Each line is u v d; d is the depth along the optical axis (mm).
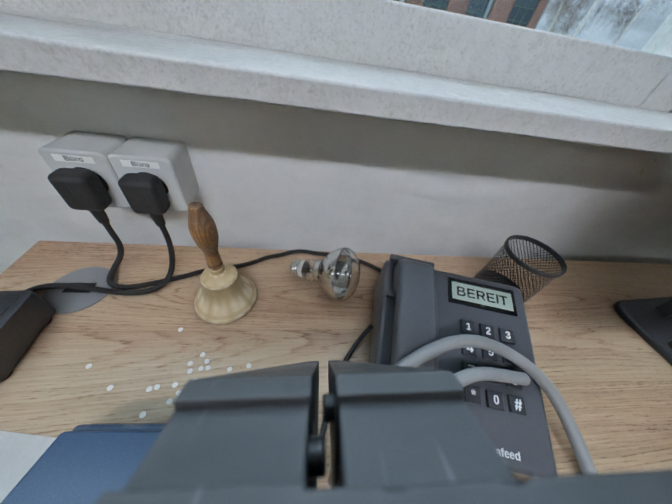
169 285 343
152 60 183
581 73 323
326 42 280
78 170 266
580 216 463
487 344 249
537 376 259
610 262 525
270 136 315
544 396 303
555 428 279
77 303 305
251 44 277
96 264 351
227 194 371
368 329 315
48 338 275
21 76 252
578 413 294
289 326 324
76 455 176
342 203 399
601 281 476
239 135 311
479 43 292
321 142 325
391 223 439
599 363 347
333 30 273
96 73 186
